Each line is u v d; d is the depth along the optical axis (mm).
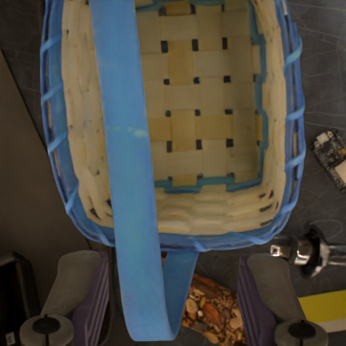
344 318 489
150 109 478
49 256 510
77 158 406
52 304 142
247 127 468
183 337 511
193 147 482
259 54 442
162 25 469
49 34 368
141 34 471
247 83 460
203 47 466
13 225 510
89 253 165
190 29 465
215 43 463
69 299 143
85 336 137
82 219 394
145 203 258
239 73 462
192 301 482
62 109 386
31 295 477
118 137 257
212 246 379
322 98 467
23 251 512
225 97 471
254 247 492
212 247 379
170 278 345
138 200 259
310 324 134
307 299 491
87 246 505
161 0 443
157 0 445
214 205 434
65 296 144
